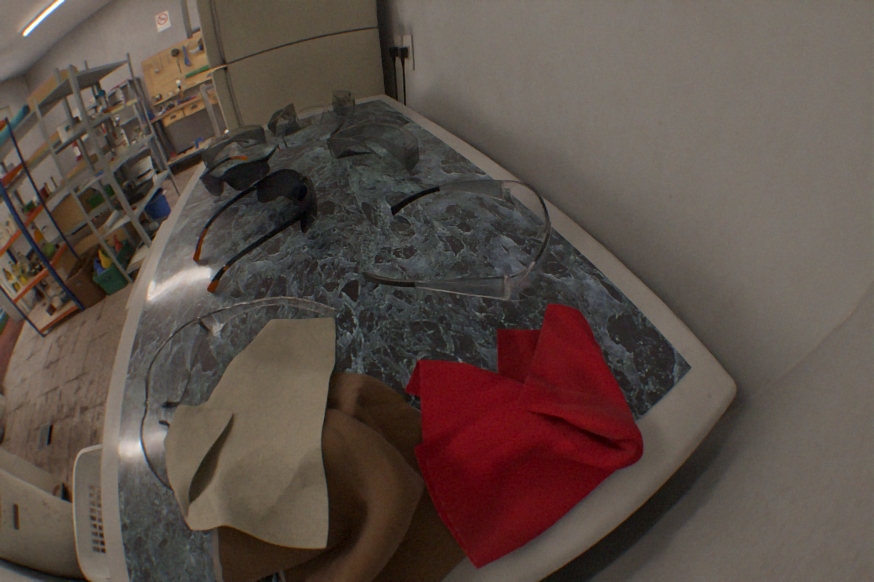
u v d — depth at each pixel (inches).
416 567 4.37
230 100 29.04
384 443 5.25
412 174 15.64
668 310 9.07
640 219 13.47
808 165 4.87
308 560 4.26
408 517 4.42
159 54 78.41
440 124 31.10
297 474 4.68
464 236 11.82
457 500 5.44
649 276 14.05
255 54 27.87
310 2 25.21
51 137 27.26
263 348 7.96
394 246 11.50
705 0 5.28
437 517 5.25
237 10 21.32
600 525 4.92
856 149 2.80
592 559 7.06
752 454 5.21
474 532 4.79
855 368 2.63
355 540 4.60
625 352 8.02
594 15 10.13
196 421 5.59
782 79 4.44
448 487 5.64
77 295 46.97
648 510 8.12
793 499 2.16
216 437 5.25
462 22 19.52
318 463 4.83
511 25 15.33
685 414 6.46
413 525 5.11
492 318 9.09
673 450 5.84
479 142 25.34
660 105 9.83
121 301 53.99
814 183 4.86
